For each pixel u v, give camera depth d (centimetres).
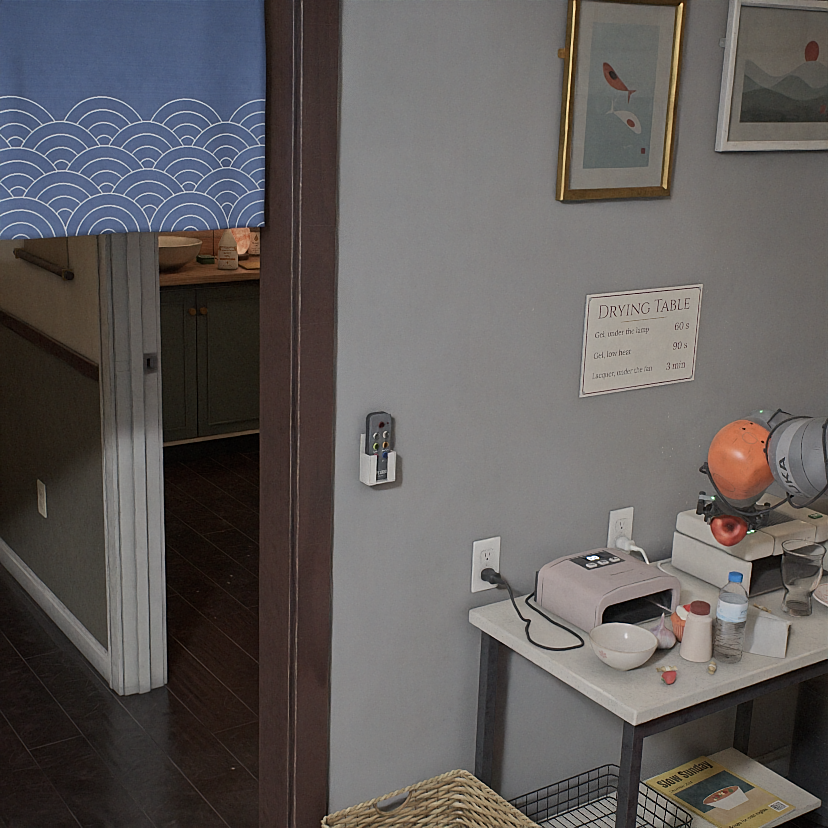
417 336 241.2
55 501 408.0
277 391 232.5
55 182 201.4
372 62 221.6
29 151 197.6
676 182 269.7
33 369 410.2
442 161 234.8
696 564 282.2
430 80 229.2
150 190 210.6
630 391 277.1
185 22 207.1
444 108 232.3
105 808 318.5
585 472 275.3
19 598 437.8
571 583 256.8
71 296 370.8
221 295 575.9
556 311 259.4
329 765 254.5
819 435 206.2
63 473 397.5
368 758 259.9
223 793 326.4
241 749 347.3
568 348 263.8
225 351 583.9
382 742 261.0
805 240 297.5
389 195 230.1
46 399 402.7
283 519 236.9
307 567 237.8
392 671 257.9
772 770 339.6
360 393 237.0
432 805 264.7
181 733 354.4
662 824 288.7
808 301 303.5
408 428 245.3
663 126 262.8
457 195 238.6
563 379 265.1
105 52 201.2
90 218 205.9
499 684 276.1
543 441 266.1
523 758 286.0
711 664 240.4
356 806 252.8
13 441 439.5
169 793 325.7
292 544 236.3
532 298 255.0
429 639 261.5
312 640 242.6
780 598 274.3
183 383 575.8
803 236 296.8
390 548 249.9
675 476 292.0
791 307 300.5
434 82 229.7
